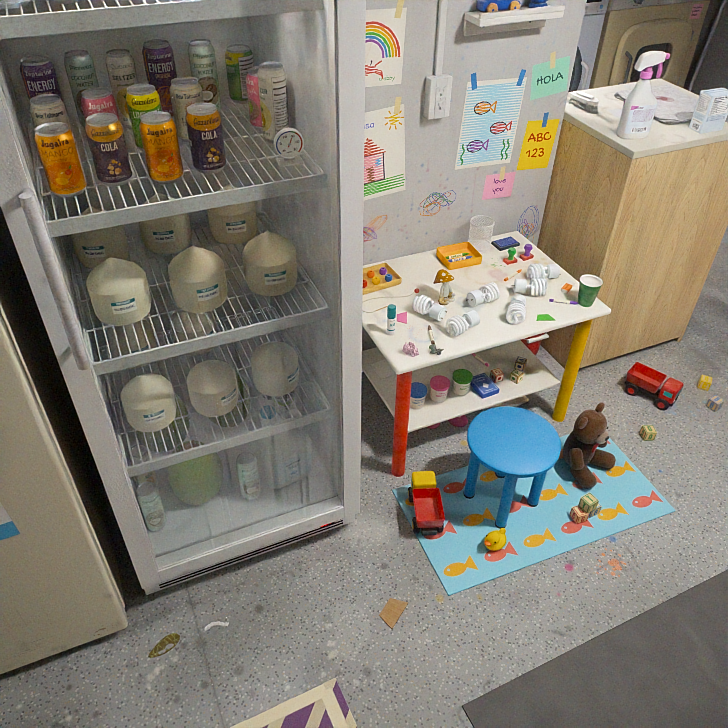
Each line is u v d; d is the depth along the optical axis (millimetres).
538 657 1768
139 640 1785
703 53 4023
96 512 1745
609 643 1794
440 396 2223
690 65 4261
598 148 2166
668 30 3671
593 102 2248
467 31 1937
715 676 1732
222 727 1625
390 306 1926
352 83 1173
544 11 1918
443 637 1805
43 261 1078
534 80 2143
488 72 2060
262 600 1878
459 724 1638
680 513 2126
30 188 1061
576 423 2129
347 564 1968
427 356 1911
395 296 2132
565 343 2595
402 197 2207
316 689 1691
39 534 1439
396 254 2341
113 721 1631
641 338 2654
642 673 1735
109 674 1716
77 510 1446
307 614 1848
